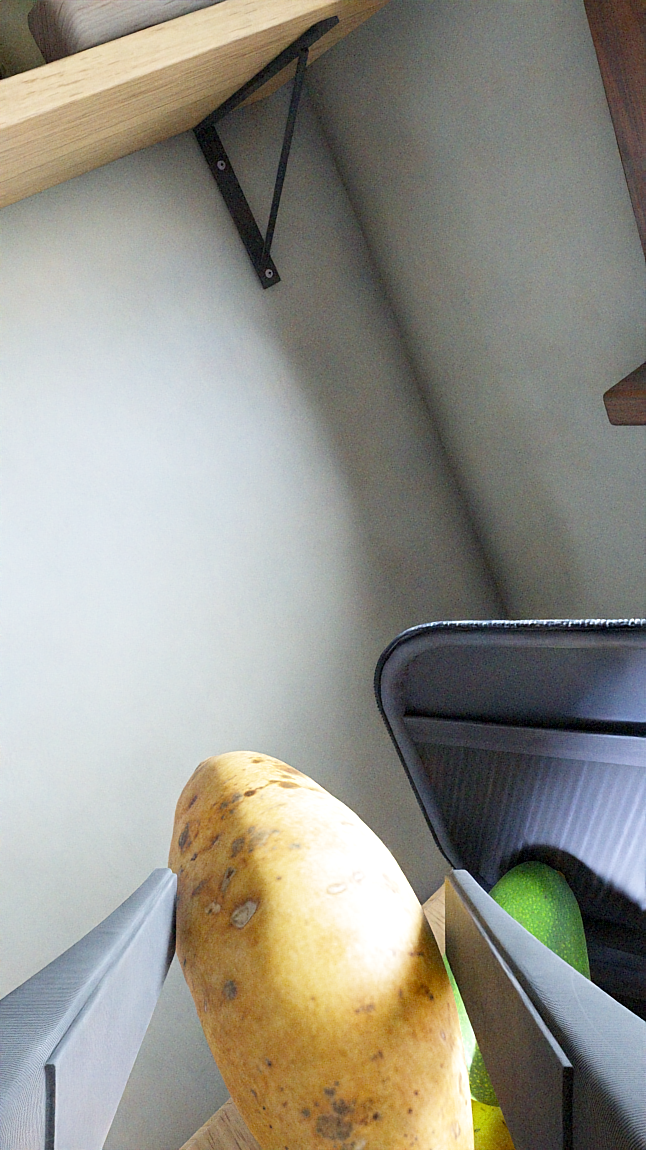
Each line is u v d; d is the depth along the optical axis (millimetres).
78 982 102
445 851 355
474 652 291
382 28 571
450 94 558
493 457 751
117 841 681
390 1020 131
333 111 656
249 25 409
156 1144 751
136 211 607
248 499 696
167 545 663
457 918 144
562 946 288
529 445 702
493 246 605
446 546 826
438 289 679
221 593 696
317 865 148
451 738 313
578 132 500
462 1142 129
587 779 286
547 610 826
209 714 709
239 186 642
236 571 701
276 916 141
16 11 481
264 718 740
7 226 561
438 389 757
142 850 695
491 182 573
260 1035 131
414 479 790
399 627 809
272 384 691
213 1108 780
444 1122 127
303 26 452
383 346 745
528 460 715
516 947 115
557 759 288
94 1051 98
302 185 676
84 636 637
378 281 731
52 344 590
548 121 511
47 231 576
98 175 588
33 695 623
